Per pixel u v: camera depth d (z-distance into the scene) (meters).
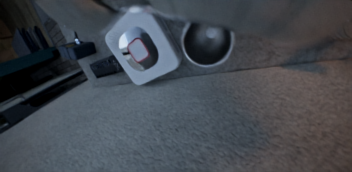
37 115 0.345
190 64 0.245
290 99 0.123
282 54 0.178
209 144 0.110
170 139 0.129
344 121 0.079
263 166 0.079
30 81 3.004
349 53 0.138
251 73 0.199
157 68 0.233
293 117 0.103
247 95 0.154
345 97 0.096
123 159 0.121
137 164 0.112
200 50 0.134
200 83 0.222
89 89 0.424
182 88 0.225
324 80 0.127
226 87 0.186
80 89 0.471
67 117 0.259
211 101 0.167
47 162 0.141
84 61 0.362
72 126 0.215
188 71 0.255
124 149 0.134
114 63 0.287
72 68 1.846
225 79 0.208
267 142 0.093
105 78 0.365
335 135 0.074
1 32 2.007
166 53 0.210
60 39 1.596
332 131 0.077
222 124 0.127
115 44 0.241
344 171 0.057
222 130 0.120
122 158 0.123
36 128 0.254
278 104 0.124
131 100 0.243
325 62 0.156
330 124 0.082
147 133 0.147
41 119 0.300
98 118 0.215
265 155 0.085
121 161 0.120
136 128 0.162
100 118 0.213
